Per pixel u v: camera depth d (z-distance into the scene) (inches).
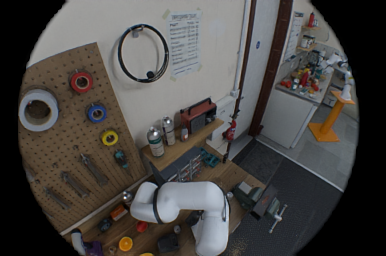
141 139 31.00
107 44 18.79
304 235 52.22
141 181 37.51
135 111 26.88
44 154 18.00
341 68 103.69
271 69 69.34
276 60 65.54
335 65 107.96
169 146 32.04
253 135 97.41
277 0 50.27
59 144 19.08
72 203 24.53
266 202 29.48
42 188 19.29
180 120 36.99
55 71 15.25
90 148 22.83
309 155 84.16
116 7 17.24
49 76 15.00
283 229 56.13
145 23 20.82
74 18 14.71
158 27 22.46
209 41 31.32
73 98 18.03
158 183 38.92
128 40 20.41
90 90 19.12
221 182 39.25
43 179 19.02
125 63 21.73
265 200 29.79
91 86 18.12
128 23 19.26
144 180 37.70
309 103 68.63
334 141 90.00
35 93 13.21
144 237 29.82
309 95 70.35
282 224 57.79
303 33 79.08
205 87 37.79
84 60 16.98
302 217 58.54
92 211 28.89
